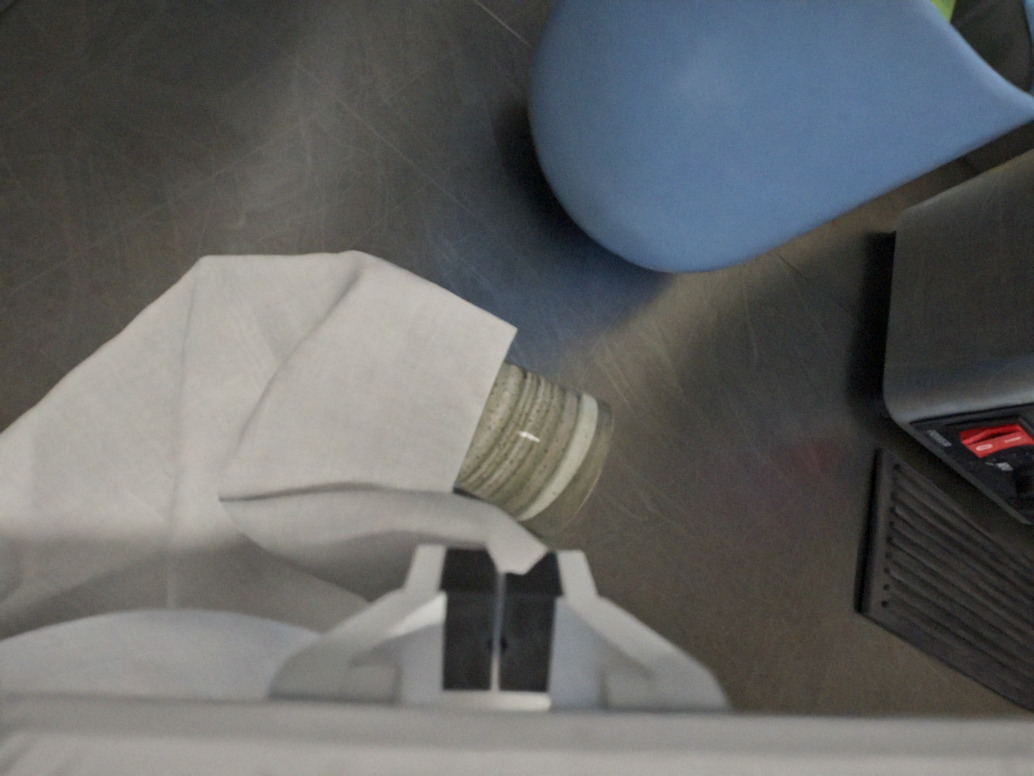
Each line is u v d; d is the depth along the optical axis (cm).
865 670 30.1
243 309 17.8
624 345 27.2
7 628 13.9
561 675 8.1
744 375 30.8
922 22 12.9
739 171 18.4
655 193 20.6
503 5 28.6
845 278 38.1
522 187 26.4
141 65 19.5
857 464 33.9
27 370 16.1
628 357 27.1
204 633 11.6
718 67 16.1
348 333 16.7
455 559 9.0
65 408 14.9
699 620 25.6
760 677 26.5
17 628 14.1
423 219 23.5
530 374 19.1
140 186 18.6
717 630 25.9
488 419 17.4
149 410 16.6
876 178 17.9
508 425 17.5
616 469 25.3
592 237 25.4
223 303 17.5
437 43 26.0
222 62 20.9
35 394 16.1
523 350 24.4
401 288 17.1
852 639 30.2
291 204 21.0
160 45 20.0
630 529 24.9
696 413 28.4
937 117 15.0
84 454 15.2
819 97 15.3
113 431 15.8
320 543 13.4
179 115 19.8
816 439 32.6
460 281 23.7
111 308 17.5
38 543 14.5
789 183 18.3
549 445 17.7
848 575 31.2
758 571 28.0
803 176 17.9
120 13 19.6
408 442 17.5
